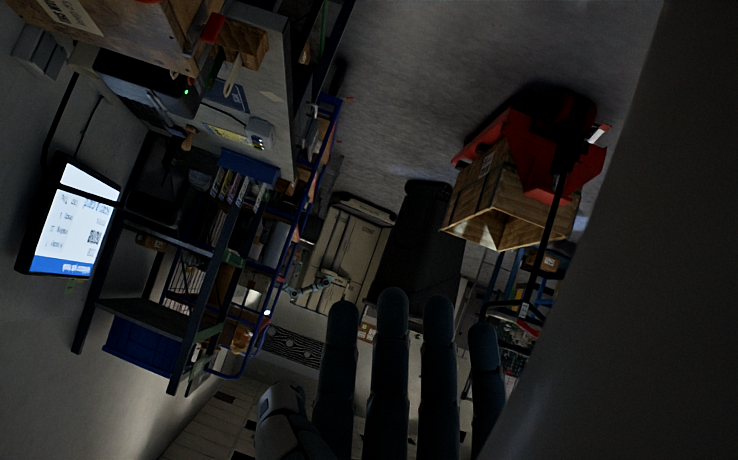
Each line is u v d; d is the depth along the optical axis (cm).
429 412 24.9
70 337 222.3
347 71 372.1
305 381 1222.5
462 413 1205.3
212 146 215.3
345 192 771.4
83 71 123.7
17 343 173.1
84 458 289.0
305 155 392.1
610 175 5.2
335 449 22.9
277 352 1219.8
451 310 27.4
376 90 387.4
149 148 233.3
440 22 270.8
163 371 237.7
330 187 588.1
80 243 170.9
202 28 70.3
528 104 323.3
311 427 19.9
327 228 796.1
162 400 482.1
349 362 27.1
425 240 547.9
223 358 903.9
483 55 287.5
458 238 568.3
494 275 637.9
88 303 225.5
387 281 564.6
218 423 770.8
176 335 229.5
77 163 150.4
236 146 199.9
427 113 395.8
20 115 129.0
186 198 343.2
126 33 69.7
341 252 803.3
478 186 343.9
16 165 135.3
